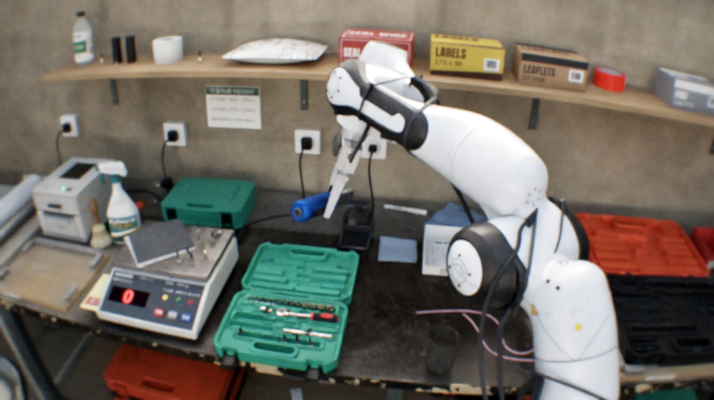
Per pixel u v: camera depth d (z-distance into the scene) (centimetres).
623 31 139.3
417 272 140.2
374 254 147.1
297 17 150.0
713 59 137.5
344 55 135.1
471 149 65.7
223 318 119.6
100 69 141.2
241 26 152.8
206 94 164.9
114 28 155.7
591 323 52.2
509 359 110.9
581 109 153.9
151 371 148.9
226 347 107.1
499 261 57.0
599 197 168.2
